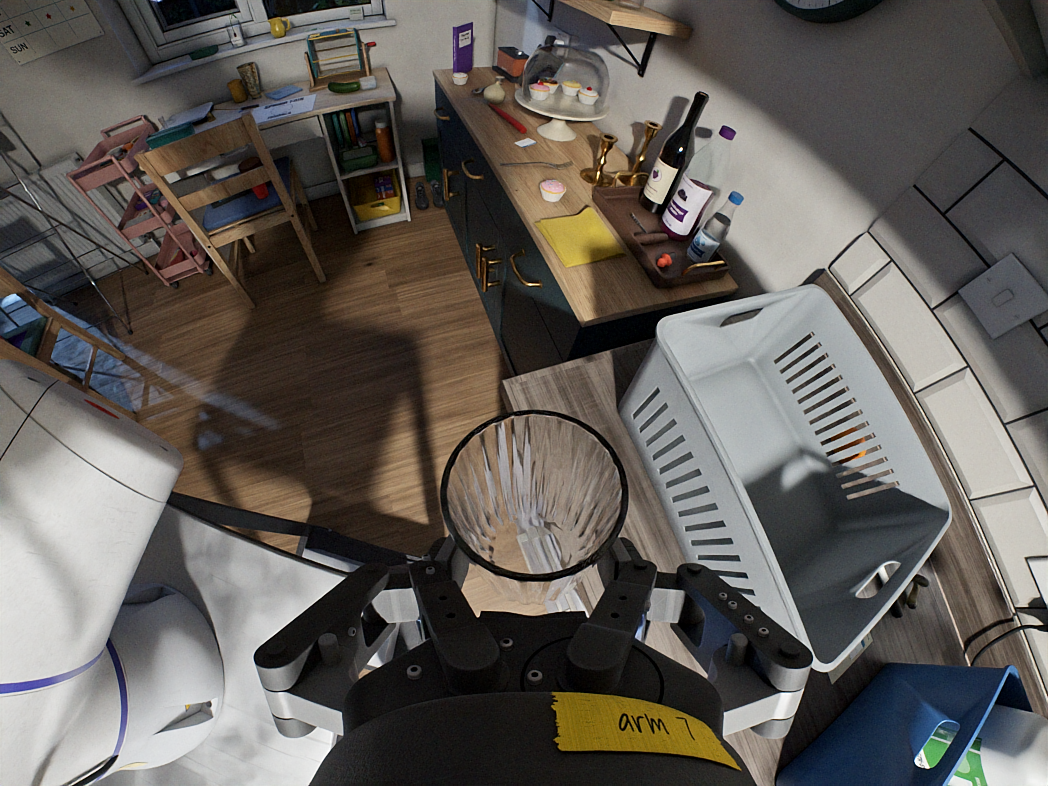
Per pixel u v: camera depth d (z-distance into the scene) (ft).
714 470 0.939
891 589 0.763
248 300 4.694
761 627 0.245
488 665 0.202
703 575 0.349
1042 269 0.722
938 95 0.842
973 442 1.115
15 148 2.412
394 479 4.115
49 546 0.358
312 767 0.764
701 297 2.340
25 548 0.323
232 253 5.309
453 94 3.321
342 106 3.691
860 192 1.363
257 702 0.824
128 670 0.557
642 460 1.396
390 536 3.829
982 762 0.514
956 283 1.060
